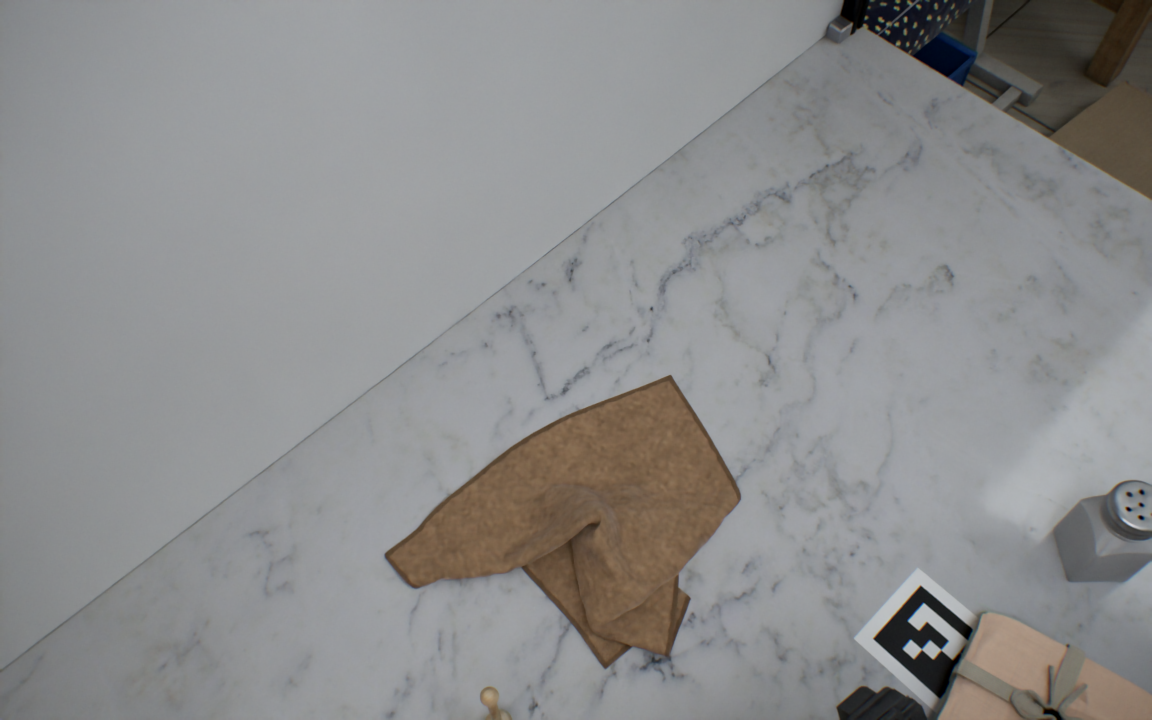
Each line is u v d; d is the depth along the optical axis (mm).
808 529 852
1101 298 966
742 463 883
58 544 758
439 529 846
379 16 659
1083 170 1045
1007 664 771
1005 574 832
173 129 602
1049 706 751
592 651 801
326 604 825
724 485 867
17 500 701
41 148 551
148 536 828
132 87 566
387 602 825
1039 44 2189
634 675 793
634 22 866
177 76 582
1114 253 992
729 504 855
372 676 796
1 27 498
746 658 799
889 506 862
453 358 941
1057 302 965
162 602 829
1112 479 873
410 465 886
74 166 571
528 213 931
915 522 855
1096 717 752
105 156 581
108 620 822
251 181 668
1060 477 874
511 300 974
